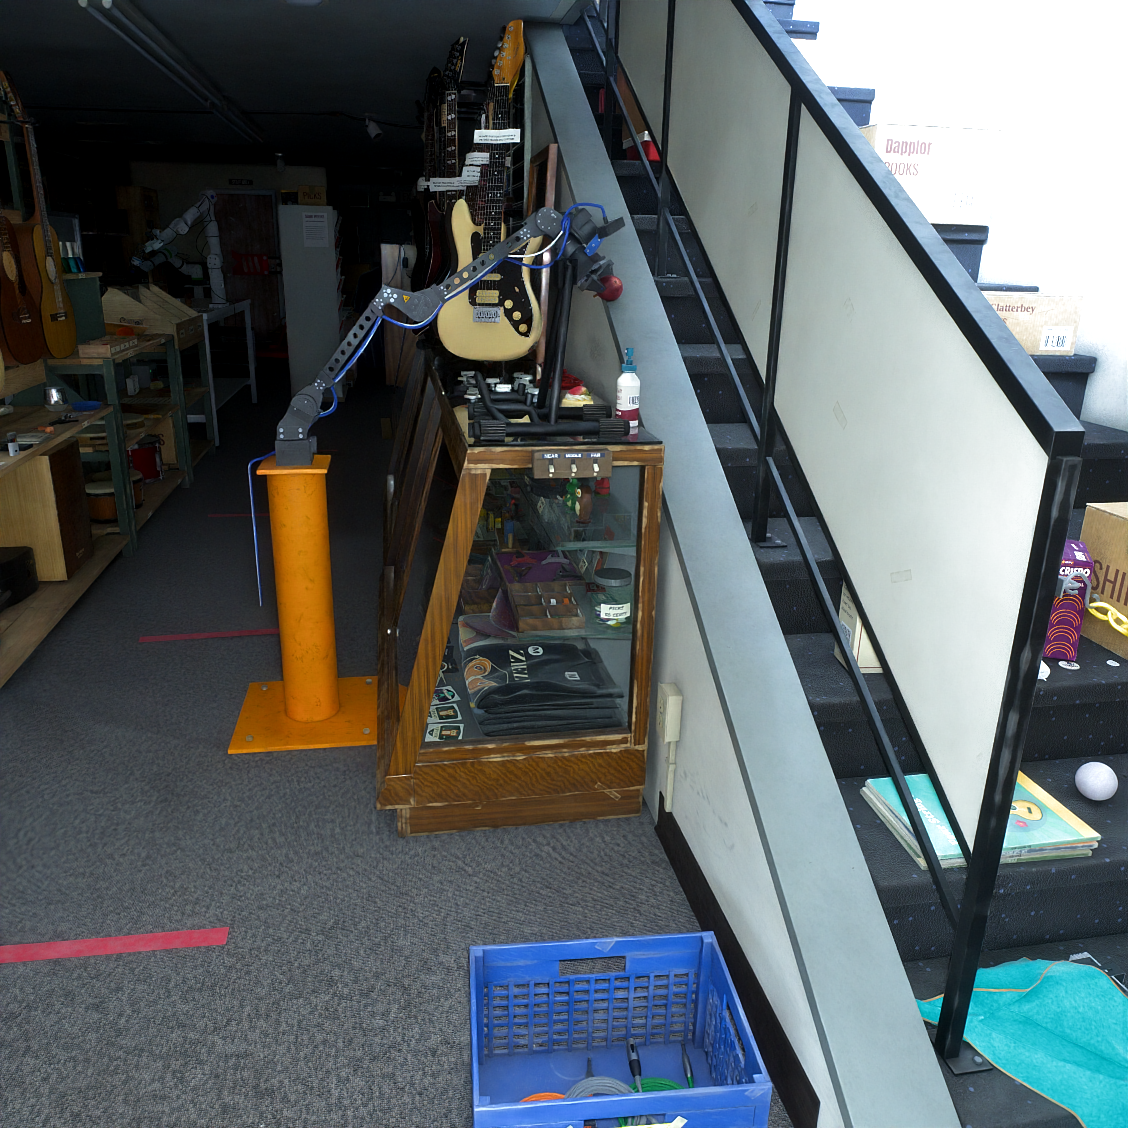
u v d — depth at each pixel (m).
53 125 7.197
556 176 3.131
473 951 1.451
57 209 9.360
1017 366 1.135
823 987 1.350
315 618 2.519
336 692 2.646
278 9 3.576
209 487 5.169
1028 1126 1.252
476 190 3.518
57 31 4.005
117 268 10.518
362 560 4.009
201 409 6.267
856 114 3.615
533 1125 1.200
